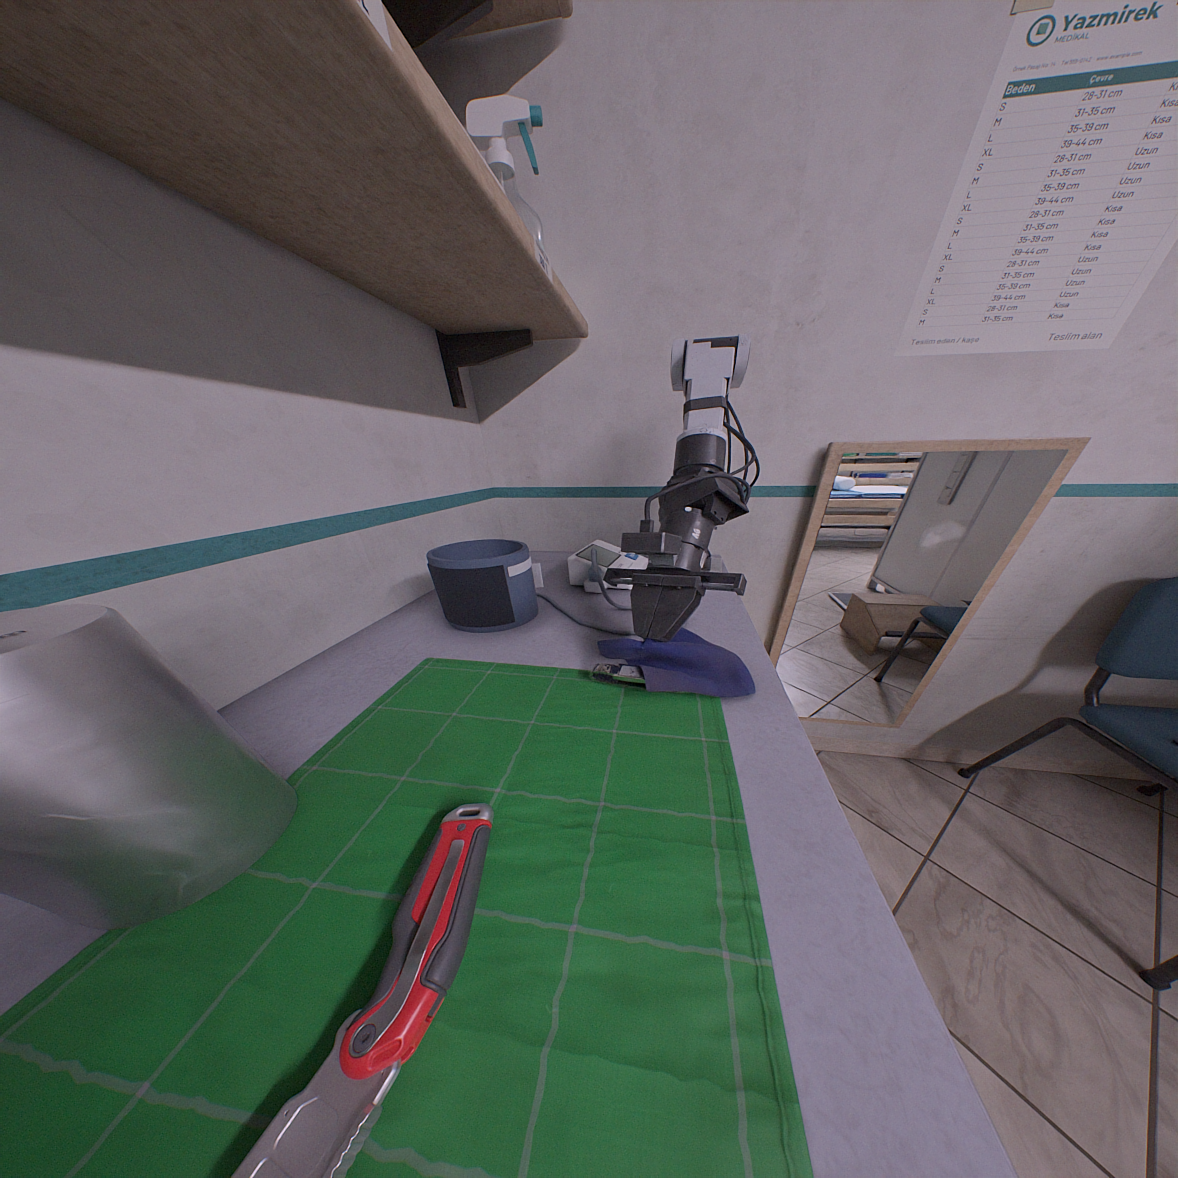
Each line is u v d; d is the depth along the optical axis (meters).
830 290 0.565
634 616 0.370
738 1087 0.129
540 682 0.363
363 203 0.291
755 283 0.573
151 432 0.280
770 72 0.462
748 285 0.576
